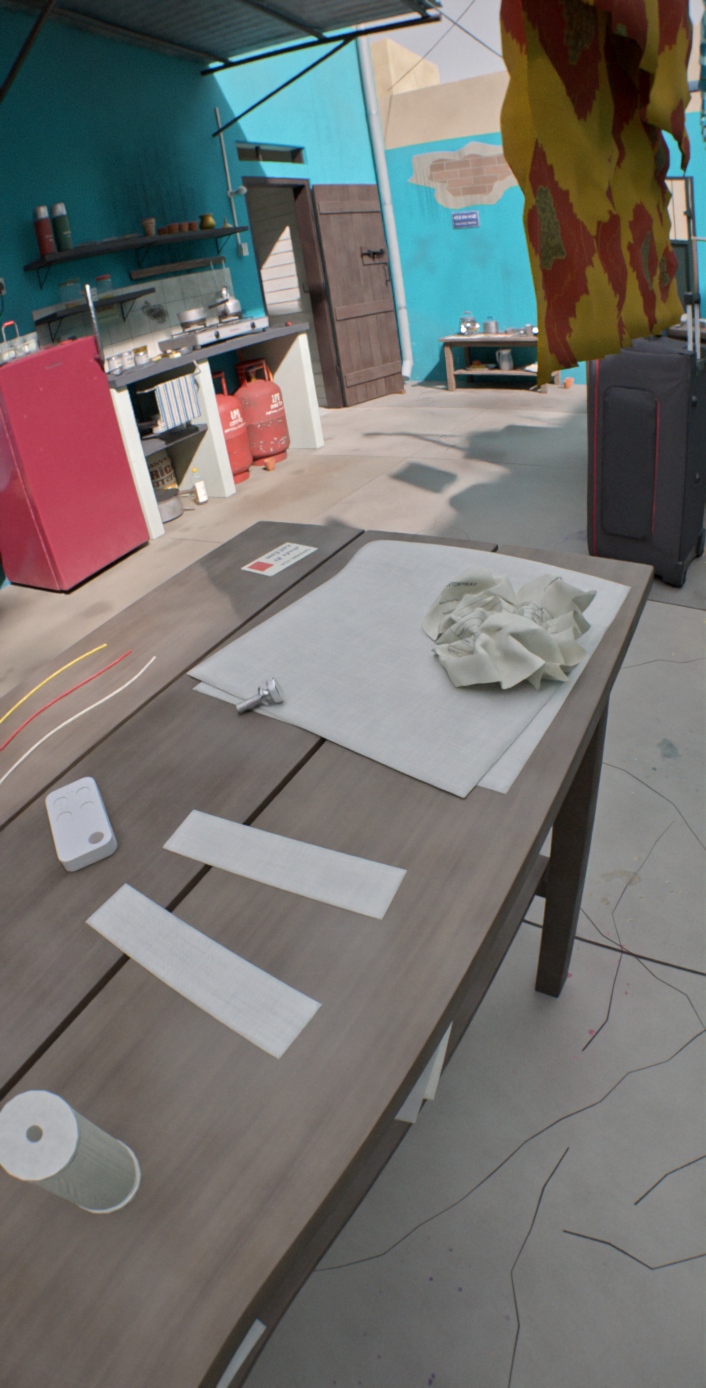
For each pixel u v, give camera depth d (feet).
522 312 15.711
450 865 1.169
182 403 9.451
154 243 9.590
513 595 1.805
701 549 7.057
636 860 3.943
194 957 1.065
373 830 1.265
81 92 7.500
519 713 1.484
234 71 9.755
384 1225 2.364
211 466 10.922
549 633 1.659
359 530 2.522
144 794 1.433
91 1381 0.517
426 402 15.704
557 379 16.166
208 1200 0.706
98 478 8.515
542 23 0.465
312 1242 1.603
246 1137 0.791
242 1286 0.600
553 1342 1.824
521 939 3.628
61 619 8.095
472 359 17.278
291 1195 0.711
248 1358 1.308
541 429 12.438
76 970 1.056
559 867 2.659
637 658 5.711
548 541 7.953
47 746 1.633
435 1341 1.887
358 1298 2.067
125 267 9.637
